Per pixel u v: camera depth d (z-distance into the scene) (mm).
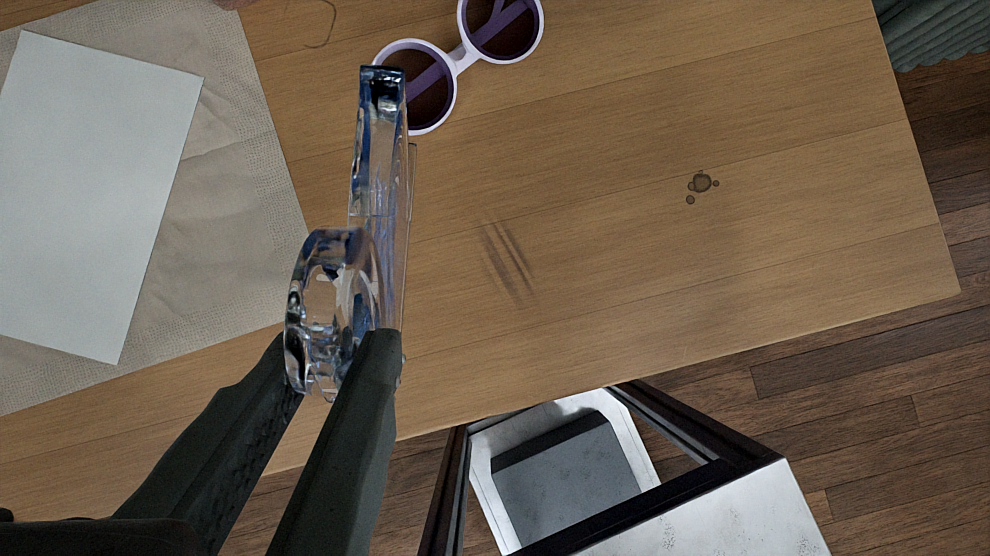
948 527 1226
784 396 1243
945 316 1257
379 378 137
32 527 53
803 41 368
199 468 104
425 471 1229
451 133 363
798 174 362
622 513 479
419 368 353
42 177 357
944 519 1227
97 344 350
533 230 359
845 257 359
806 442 1237
